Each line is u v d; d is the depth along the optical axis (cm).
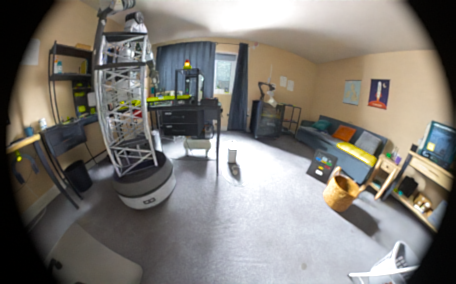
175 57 176.3
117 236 27.2
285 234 50.1
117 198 53.2
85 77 38.1
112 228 29.6
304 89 241.6
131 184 46.4
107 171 75.4
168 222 53.2
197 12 88.9
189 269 27.8
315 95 243.1
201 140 136.5
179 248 38.4
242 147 184.2
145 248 30.4
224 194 87.2
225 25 131.0
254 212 70.4
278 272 26.6
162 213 58.4
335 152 124.6
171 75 193.8
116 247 20.6
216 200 80.1
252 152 168.8
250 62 209.2
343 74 132.6
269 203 78.4
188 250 38.6
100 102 28.3
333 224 45.8
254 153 165.9
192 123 87.7
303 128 212.7
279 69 218.2
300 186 95.8
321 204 68.5
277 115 210.3
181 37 160.3
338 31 59.4
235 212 70.2
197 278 23.8
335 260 20.1
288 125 283.3
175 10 73.8
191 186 91.4
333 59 142.1
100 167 75.5
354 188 55.1
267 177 112.1
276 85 235.7
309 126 236.2
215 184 98.1
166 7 61.8
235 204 77.6
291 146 204.6
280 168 129.2
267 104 190.1
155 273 19.3
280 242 45.1
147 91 204.7
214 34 163.7
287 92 244.2
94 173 62.4
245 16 101.6
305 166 133.4
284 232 51.7
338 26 50.5
